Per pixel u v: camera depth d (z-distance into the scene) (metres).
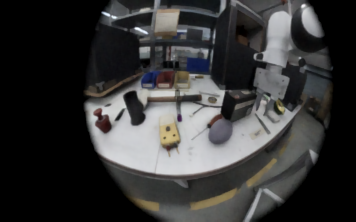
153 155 0.110
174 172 0.095
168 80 0.528
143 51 3.570
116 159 0.054
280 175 0.210
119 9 0.600
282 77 0.163
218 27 0.557
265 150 0.748
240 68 0.506
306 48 0.063
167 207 0.191
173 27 0.626
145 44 0.696
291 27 0.078
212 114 0.288
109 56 0.161
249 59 0.499
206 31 3.305
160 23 0.565
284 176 0.176
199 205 0.265
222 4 0.647
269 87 0.208
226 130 0.160
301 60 0.260
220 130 0.160
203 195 0.348
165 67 0.969
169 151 0.124
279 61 0.158
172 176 0.087
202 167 0.117
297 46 0.088
